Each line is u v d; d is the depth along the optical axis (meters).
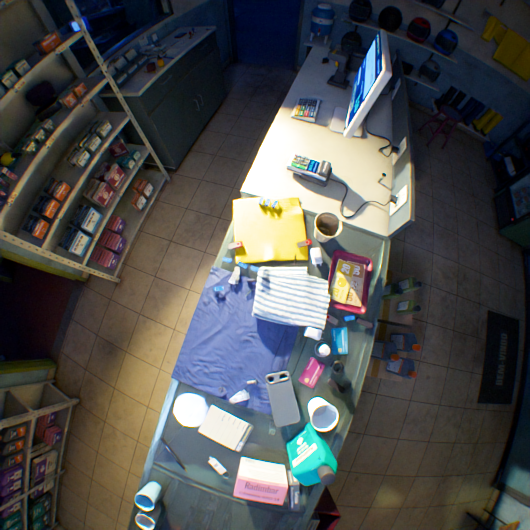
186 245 1.735
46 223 0.899
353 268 0.708
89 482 1.106
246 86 2.387
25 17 0.422
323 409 0.577
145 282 1.644
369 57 0.675
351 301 0.677
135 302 1.595
